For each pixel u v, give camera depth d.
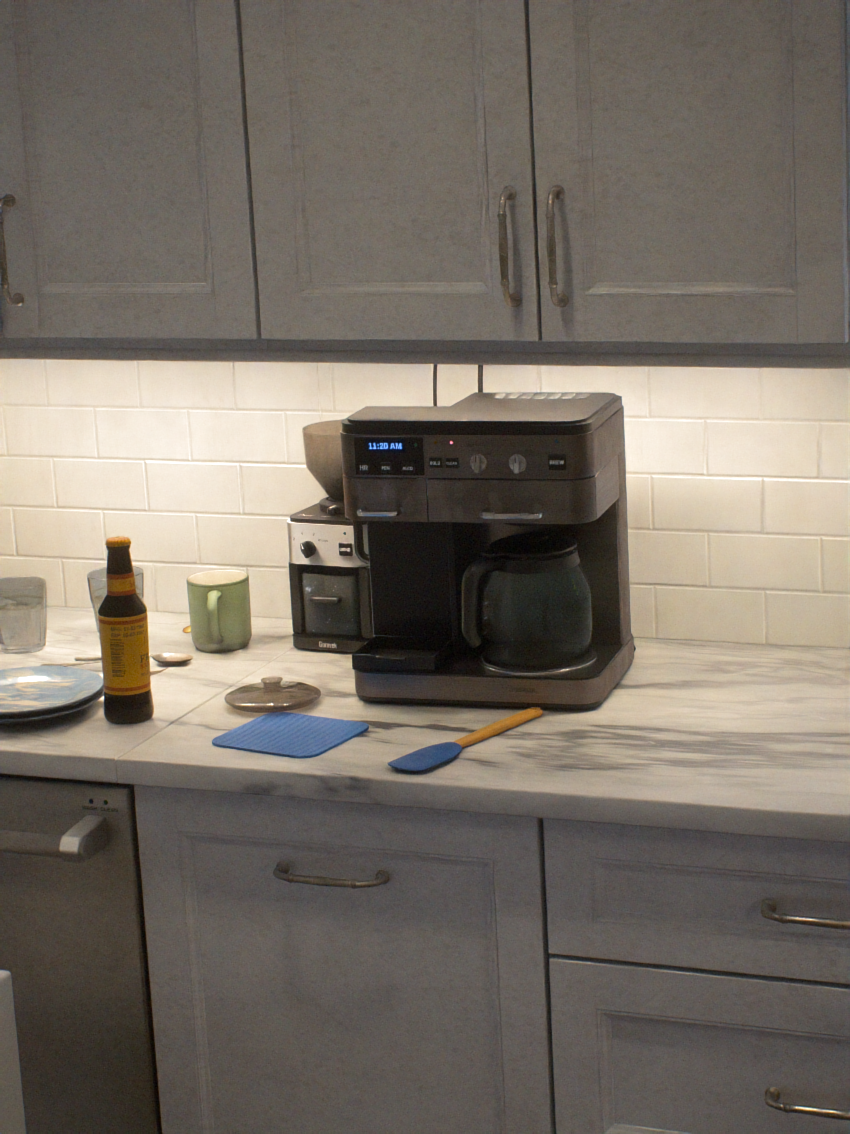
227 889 3.024
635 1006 2.849
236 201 3.119
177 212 3.162
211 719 3.131
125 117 3.157
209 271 3.157
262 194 3.103
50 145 3.206
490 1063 2.946
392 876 2.936
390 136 3.032
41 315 3.260
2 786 3.095
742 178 2.885
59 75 3.178
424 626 3.215
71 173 3.204
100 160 3.185
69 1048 3.151
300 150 3.077
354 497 3.095
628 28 2.893
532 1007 2.898
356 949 2.977
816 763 2.843
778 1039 2.801
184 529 3.627
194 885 3.039
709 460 3.309
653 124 2.908
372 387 3.464
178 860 3.031
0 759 3.056
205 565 3.628
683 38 2.872
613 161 2.936
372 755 2.955
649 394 3.318
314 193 3.086
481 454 3.030
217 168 3.118
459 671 3.122
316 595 3.394
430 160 3.020
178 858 3.030
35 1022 3.161
